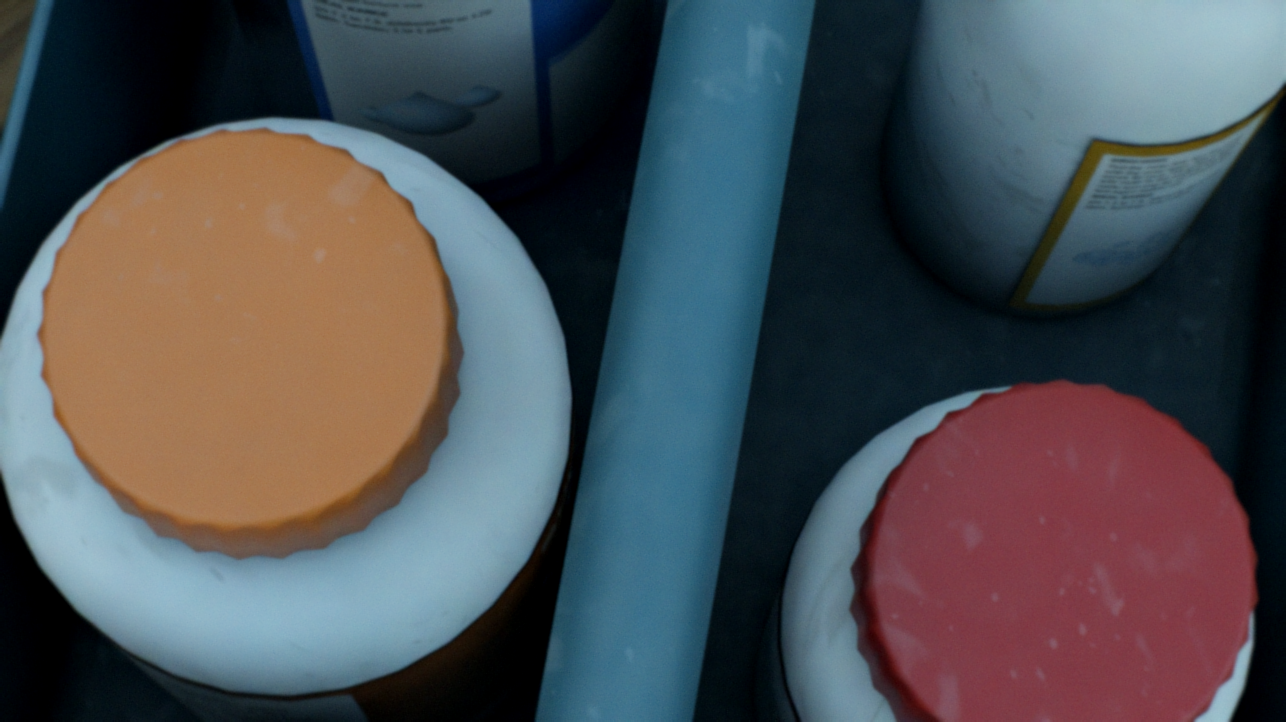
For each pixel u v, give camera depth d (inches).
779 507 22.44
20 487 16.80
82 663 22.02
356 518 15.84
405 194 16.97
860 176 23.11
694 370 15.23
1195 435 22.62
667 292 15.34
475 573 16.78
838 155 23.15
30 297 16.98
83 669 22.02
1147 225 20.13
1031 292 21.77
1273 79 17.88
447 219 16.96
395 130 20.74
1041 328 22.82
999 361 22.75
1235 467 22.42
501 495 16.74
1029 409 16.58
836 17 23.44
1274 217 22.84
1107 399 16.60
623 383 15.27
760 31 15.71
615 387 15.32
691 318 15.27
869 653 16.77
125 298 15.66
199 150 15.87
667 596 14.95
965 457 16.50
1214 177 19.65
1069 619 16.28
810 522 18.10
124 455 15.44
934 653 16.22
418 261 15.73
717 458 15.23
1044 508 16.44
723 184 15.47
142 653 17.02
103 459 15.44
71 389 15.53
